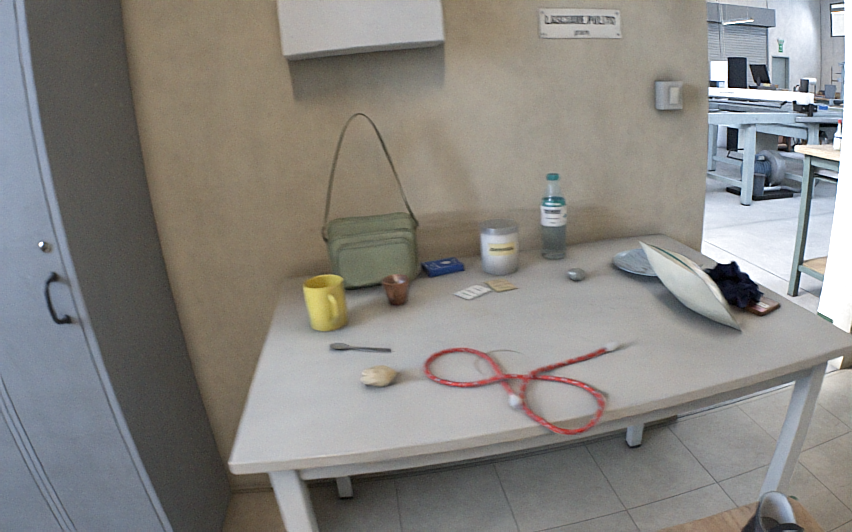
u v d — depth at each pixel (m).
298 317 1.111
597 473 1.518
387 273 1.206
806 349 0.752
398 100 1.266
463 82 1.268
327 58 1.214
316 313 1.018
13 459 0.971
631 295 1.056
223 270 1.353
